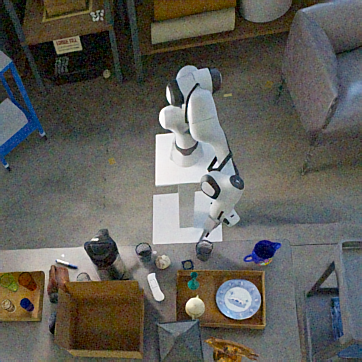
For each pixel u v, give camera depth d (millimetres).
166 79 3474
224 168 1766
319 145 2627
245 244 2101
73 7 3204
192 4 3217
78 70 3586
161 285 2152
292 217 2821
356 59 2522
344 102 2477
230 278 2063
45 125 3673
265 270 2033
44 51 3969
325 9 2442
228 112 3214
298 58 2553
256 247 2028
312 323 2414
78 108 3633
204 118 1630
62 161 3497
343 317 1821
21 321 2305
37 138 3651
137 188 3219
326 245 2703
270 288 2000
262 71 3247
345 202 2757
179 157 2272
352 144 2868
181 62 3488
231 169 1765
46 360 2193
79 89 3699
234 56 3363
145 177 3230
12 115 3384
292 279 1985
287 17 3106
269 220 2857
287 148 2988
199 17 3146
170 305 2106
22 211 3445
